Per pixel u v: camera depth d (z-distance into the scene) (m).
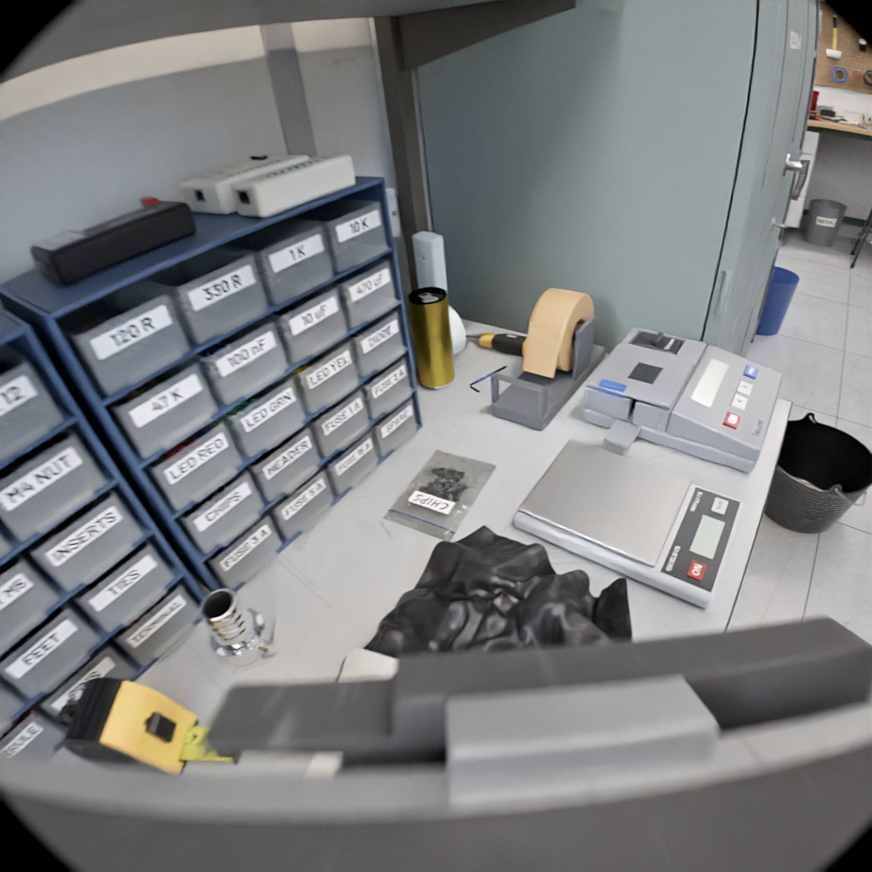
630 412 0.580
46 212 0.409
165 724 0.332
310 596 0.460
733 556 0.449
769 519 1.503
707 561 0.423
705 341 0.682
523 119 0.650
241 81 0.513
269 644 0.406
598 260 0.707
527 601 0.388
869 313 2.459
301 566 0.488
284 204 0.386
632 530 0.448
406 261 0.838
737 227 0.575
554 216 0.707
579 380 0.662
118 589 0.366
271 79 0.538
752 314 1.136
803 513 1.376
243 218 0.387
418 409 0.624
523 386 0.594
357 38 0.609
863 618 1.207
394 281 0.520
